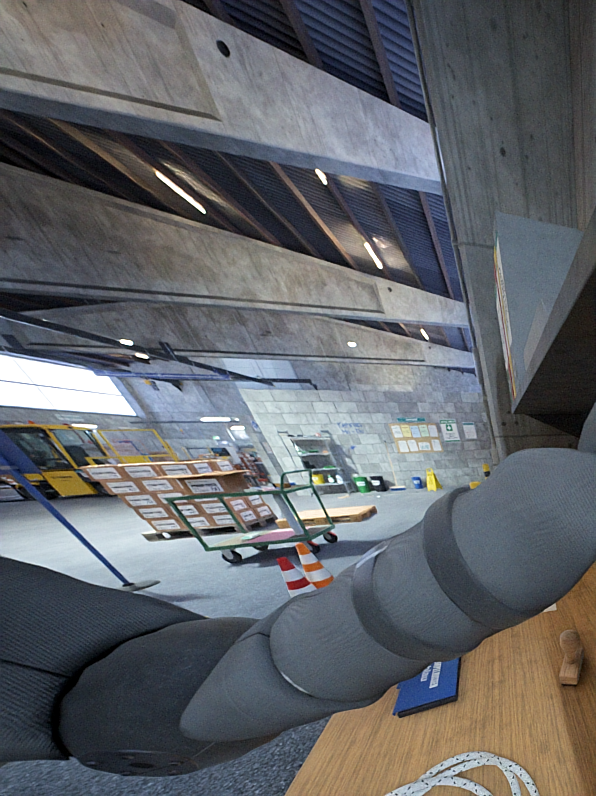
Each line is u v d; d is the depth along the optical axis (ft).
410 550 0.365
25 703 0.405
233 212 30.866
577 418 3.754
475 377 90.481
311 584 6.915
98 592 0.498
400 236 30.148
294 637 0.416
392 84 16.771
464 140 2.820
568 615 1.742
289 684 0.443
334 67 16.941
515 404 2.830
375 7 14.267
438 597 0.363
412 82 17.099
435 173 19.390
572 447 4.511
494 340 3.598
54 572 0.476
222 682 0.422
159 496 12.955
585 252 0.604
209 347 53.364
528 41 2.679
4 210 28.566
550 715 1.109
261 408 22.311
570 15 2.635
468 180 2.943
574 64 2.726
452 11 2.486
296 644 0.413
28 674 0.415
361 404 24.104
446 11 2.477
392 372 83.625
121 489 12.471
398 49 15.647
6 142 24.821
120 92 15.122
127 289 32.756
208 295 34.809
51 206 29.236
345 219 29.497
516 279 2.053
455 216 3.050
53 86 14.321
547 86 2.833
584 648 1.461
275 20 15.248
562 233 2.035
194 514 13.631
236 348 54.464
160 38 14.832
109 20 14.257
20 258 29.956
